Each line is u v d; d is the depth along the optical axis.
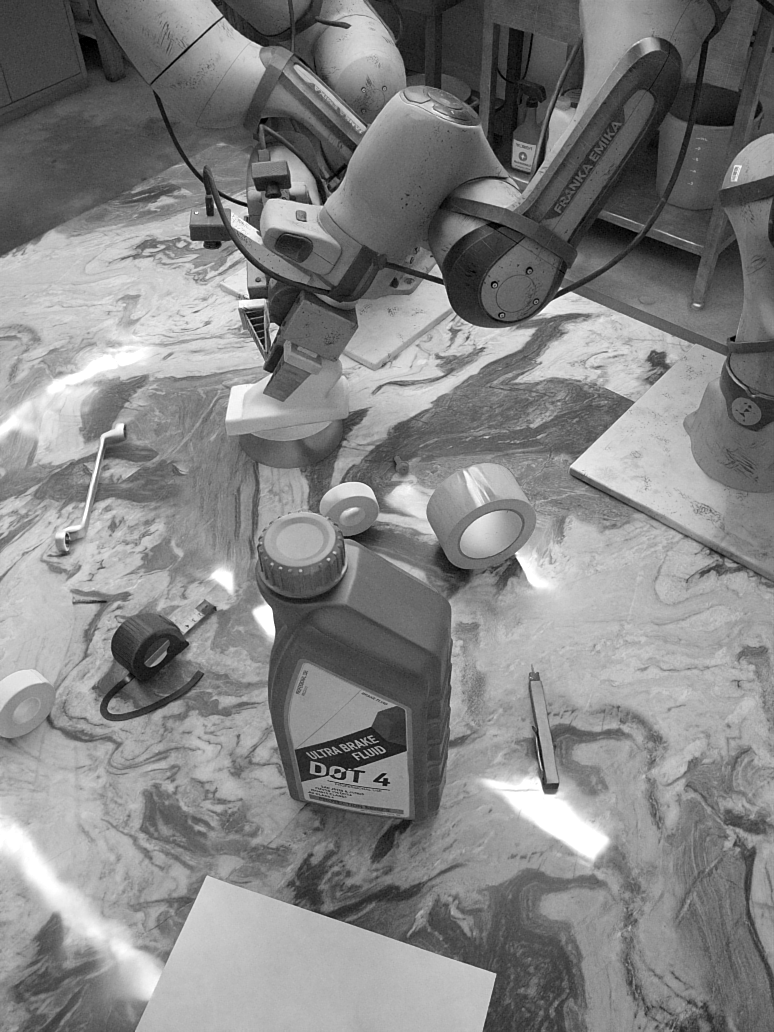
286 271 0.896
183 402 1.377
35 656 1.092
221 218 0.845
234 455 1.301
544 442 1.301
